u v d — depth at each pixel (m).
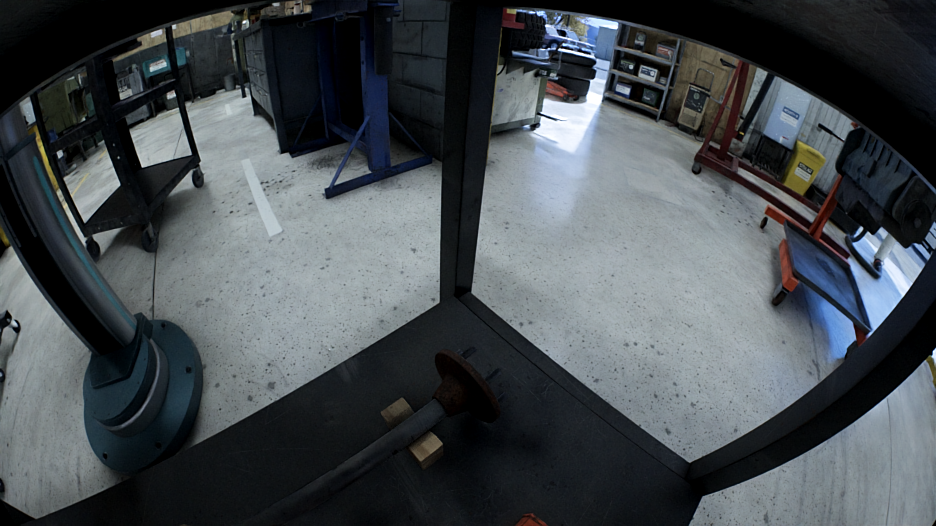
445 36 1.335
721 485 0.319
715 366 0.794
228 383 0.631
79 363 0.445
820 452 0.444
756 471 0.262
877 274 1.239
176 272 0.894
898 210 0.392
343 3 1.090
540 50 4.494
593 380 0.774
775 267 1.258
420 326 0.648
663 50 3.133
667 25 0.242
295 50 1.534
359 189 1.471
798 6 0.084
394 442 0.372
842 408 0.154
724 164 2.104
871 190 0.568
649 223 1.460
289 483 0.351
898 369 0.090
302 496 0.282
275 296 0.899
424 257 1.123
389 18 1.014
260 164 1.655
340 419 0.463
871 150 0.628
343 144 1.929
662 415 0.678
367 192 1.453
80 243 0.344
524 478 0.413
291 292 0.922
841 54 0.096
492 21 0.387
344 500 0.352
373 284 0.995
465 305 0.727
